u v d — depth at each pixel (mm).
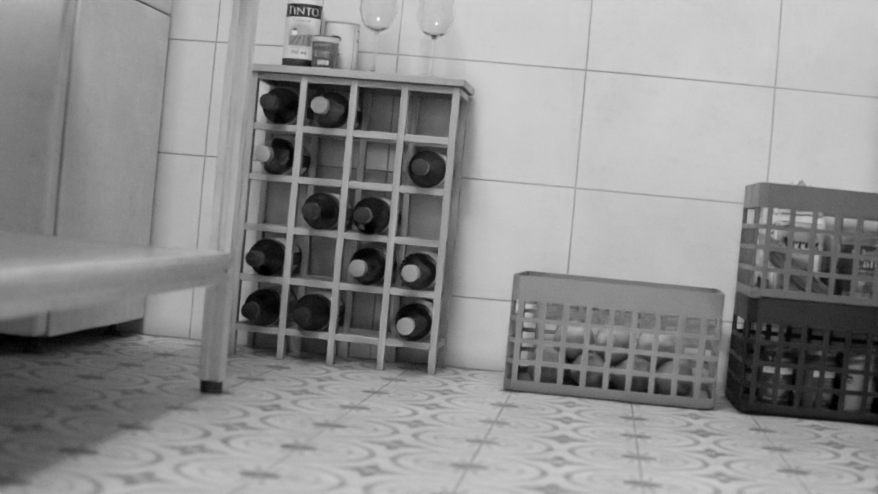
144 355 2871
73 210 2753
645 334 2915
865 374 2769
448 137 3200
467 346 3205
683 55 3141
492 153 3190
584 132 3168
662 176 3151
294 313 2913
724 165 3136
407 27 3206
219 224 2413
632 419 2585
